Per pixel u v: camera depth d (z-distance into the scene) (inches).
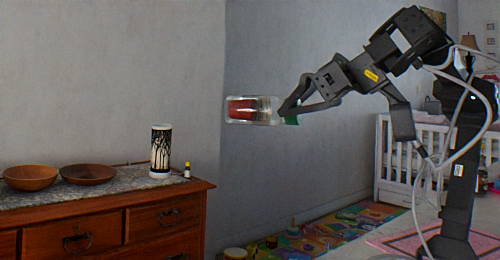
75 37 79.06
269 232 126.89
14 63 71.47
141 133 86.70
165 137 73.93
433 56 21.48
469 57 233.47
